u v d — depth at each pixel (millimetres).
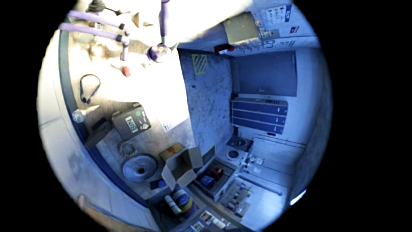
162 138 610
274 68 1802
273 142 2279
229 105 3052
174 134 670
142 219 271
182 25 704
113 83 396
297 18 264
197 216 414
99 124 358
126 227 122
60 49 136
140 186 508
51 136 89
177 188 735
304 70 1107
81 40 216
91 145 237
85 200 82
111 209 160
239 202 1497
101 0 109
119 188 340
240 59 2539
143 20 424
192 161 648
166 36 262
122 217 168
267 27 644
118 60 393
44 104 82
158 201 613
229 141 3303
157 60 417
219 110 2646
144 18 424
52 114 114
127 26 182
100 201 144
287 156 1818
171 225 507
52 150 75
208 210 531
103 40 316
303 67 1107
